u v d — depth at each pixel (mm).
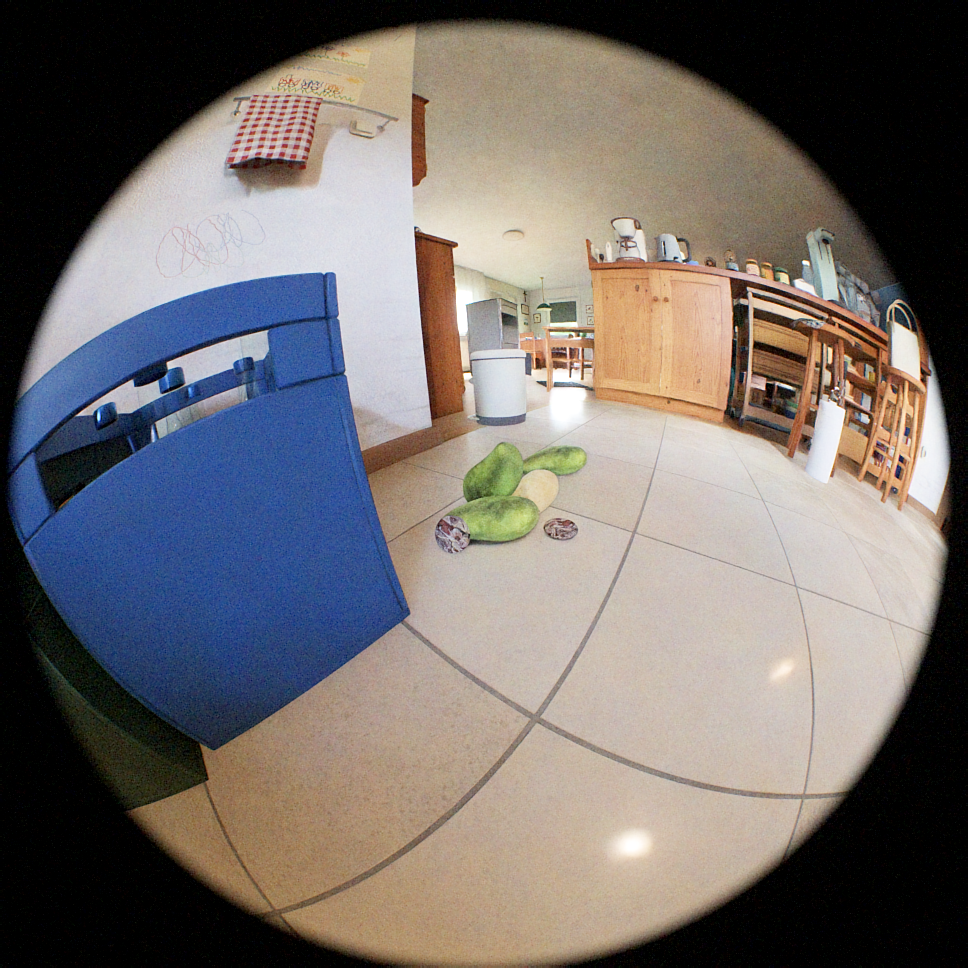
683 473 525
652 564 297
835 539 207
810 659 97
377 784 112
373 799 100
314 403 145
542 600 275
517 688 190
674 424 955
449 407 1203
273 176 162
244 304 87
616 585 278
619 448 688
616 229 901
